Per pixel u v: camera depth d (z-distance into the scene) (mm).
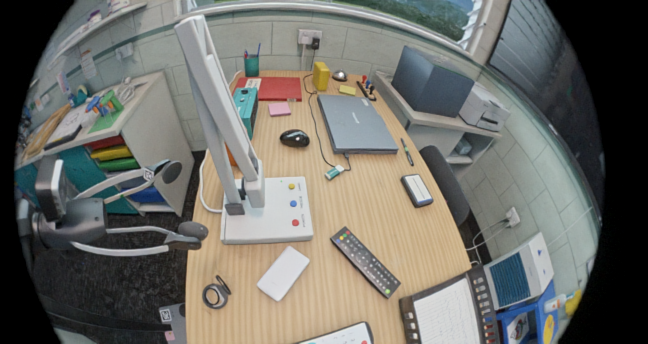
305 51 959
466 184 1400
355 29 870
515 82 716
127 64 719
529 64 546
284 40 891
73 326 383
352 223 481
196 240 202
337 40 920
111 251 133
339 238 434
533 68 526
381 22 832
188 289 336
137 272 874
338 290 380
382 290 368
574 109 296
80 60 493
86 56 507
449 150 1041
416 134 906
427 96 769
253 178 333
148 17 563
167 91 941
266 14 756
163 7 557
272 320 329
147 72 819
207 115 230
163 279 900
